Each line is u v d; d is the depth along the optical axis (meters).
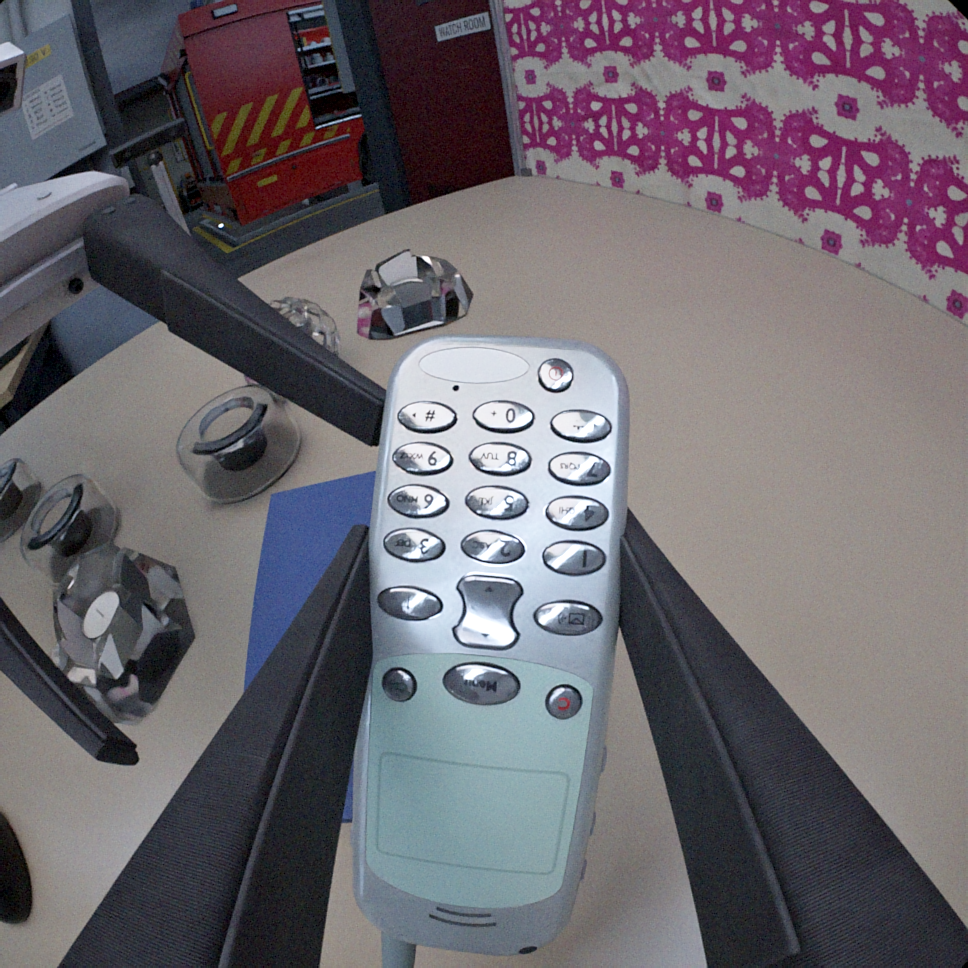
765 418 0.320
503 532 0.084
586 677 0.079
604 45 0.568
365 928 0.149
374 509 0.088
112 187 0.116
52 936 0.116
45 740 0.214
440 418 0.088
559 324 0.441
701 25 0.424
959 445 0.268
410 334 0.468
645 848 0.161
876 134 0.347
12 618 0.063
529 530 0.084
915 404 0.306
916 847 0.116
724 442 0.310
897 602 0.206
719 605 0.233
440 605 0.083
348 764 0.062
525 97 0.778
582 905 0.148
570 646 0.080
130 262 0.112
